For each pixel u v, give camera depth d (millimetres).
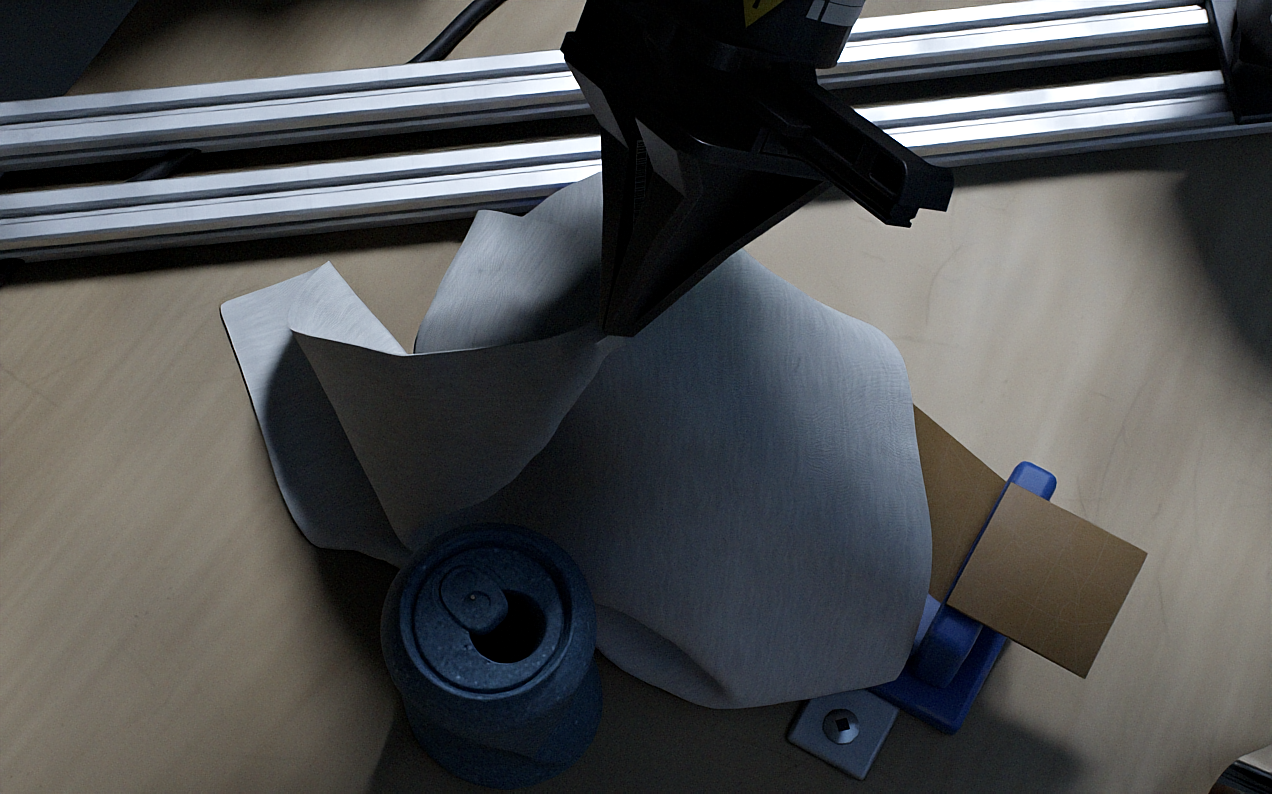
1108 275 805
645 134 578
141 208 792
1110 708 743
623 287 613
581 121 828
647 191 597
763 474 664
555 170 796
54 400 781
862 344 686
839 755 731
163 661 745
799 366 669
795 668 711
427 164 797
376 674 744
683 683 729
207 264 803
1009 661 748
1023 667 748
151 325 793
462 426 685
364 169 795
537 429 660
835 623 700
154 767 731
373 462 736
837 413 674
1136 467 776
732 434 658
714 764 733
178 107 808
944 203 542
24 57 1818
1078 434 781
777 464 664
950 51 818
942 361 791
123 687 741
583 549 690
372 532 753
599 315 625
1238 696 745
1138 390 788
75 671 743
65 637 748
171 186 792
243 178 793
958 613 691
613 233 614
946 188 540
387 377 706
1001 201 816
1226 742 739
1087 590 690
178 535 762
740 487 665
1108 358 792
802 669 712
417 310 796
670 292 619
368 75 811
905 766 734
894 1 850
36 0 1839
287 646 747
